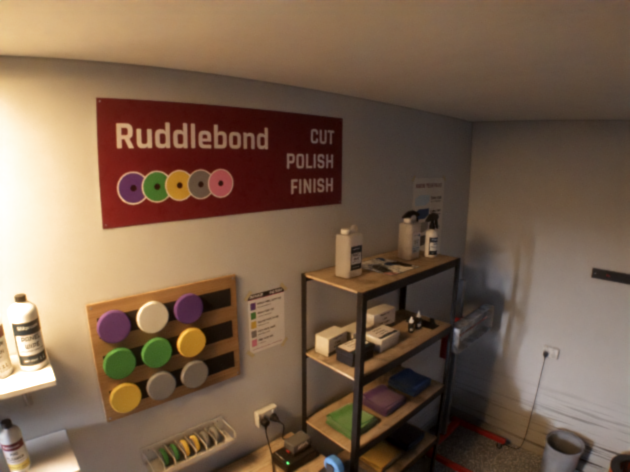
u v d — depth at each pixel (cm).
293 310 194.0
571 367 260.8
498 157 288.4
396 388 234.9
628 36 79.4
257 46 111.8
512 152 279.6
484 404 318.4
